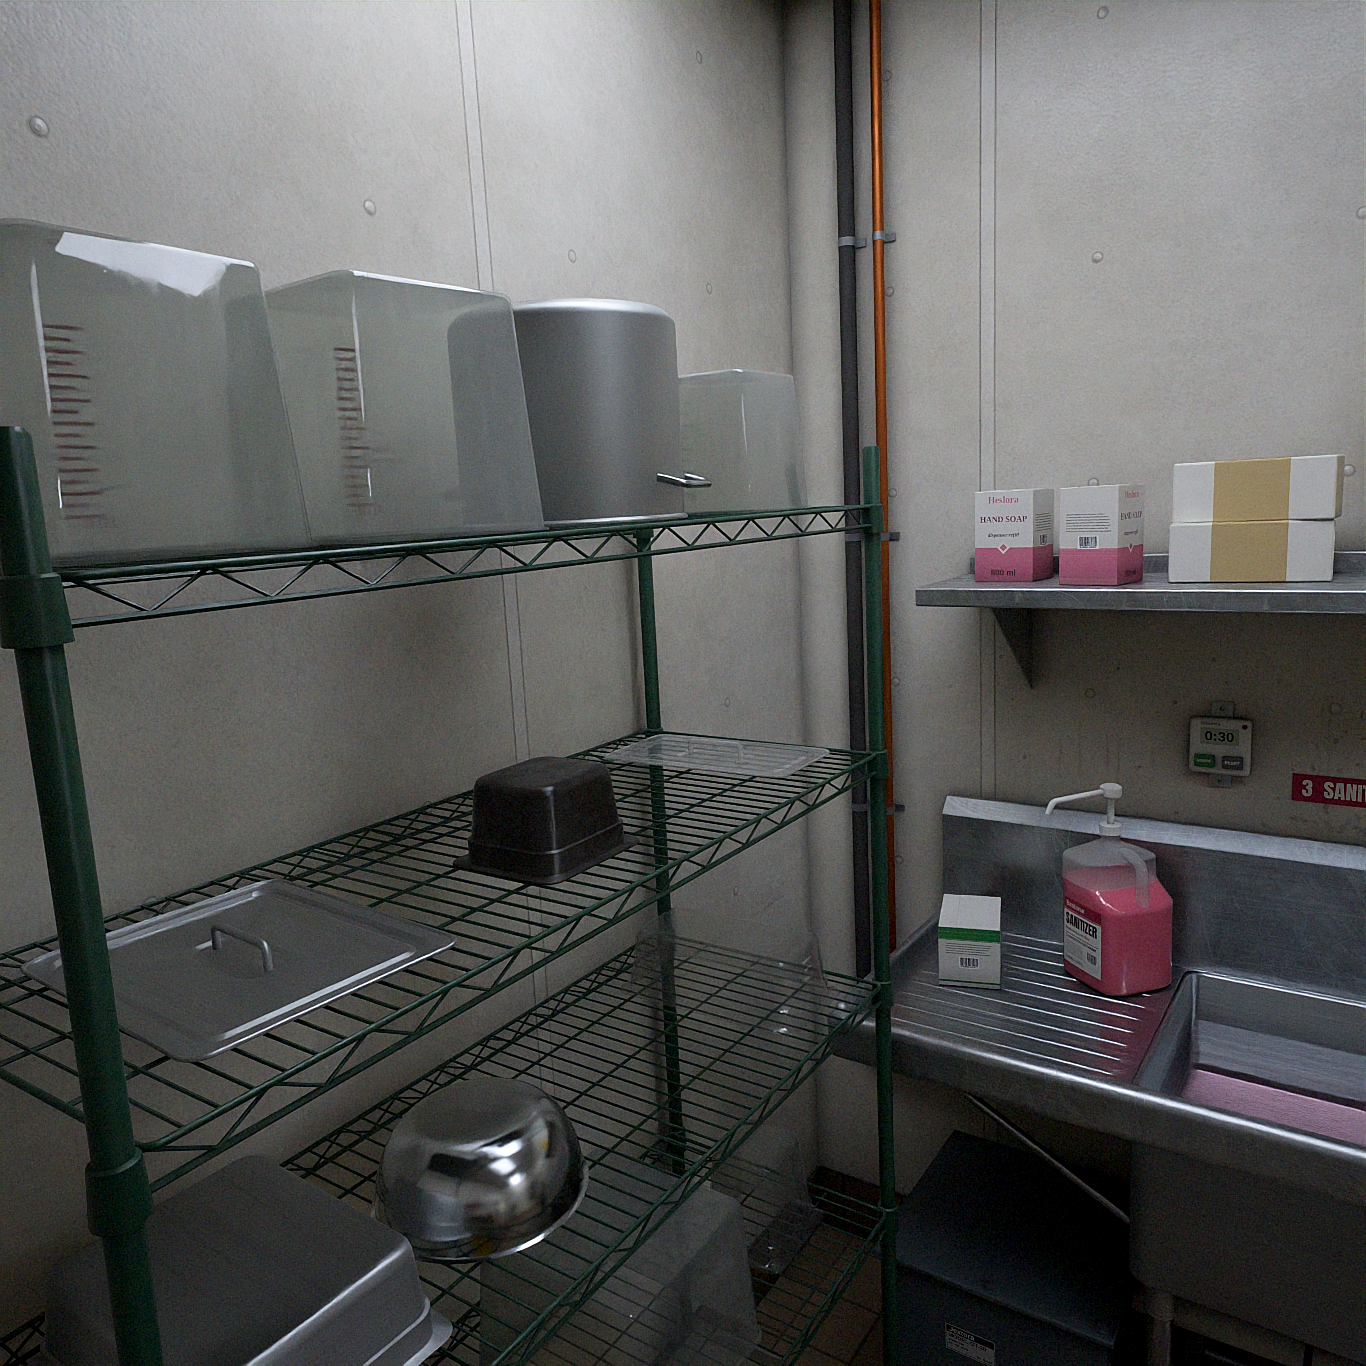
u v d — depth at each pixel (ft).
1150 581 6.037
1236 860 6.420
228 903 3.745
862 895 7.925
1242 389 6.146
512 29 5.243
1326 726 6.186
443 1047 5.209
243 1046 4.307
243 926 3.522
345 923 3.500
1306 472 5.489
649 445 4.109
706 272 6.728
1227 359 6.164
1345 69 5.659
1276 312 5.996
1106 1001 6.297
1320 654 6.144
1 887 3.540
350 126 4.502
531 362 3.922
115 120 3.718
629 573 6.234
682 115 6.433
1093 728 6.923
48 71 3.539
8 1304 3.639
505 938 5.529
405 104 4.731
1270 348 6.039
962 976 6.545
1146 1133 5.125
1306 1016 6.283
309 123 4.341
